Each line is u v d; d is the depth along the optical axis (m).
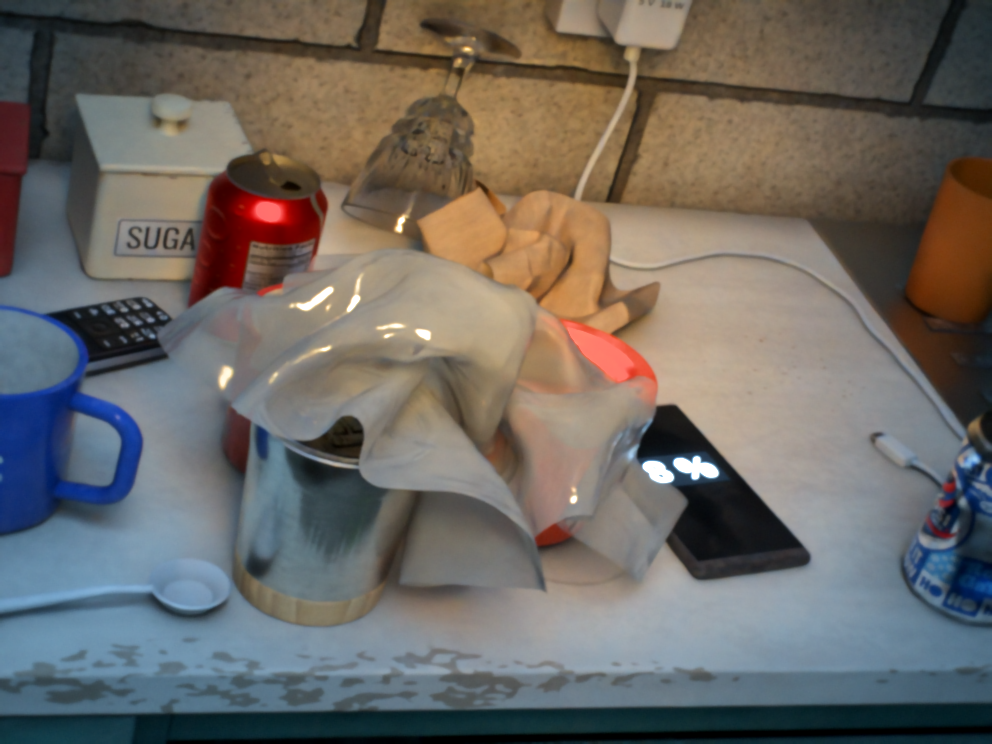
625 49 1.279
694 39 1.287
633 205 1.357
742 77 1.315
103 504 0.909
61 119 1.218
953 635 1.002
